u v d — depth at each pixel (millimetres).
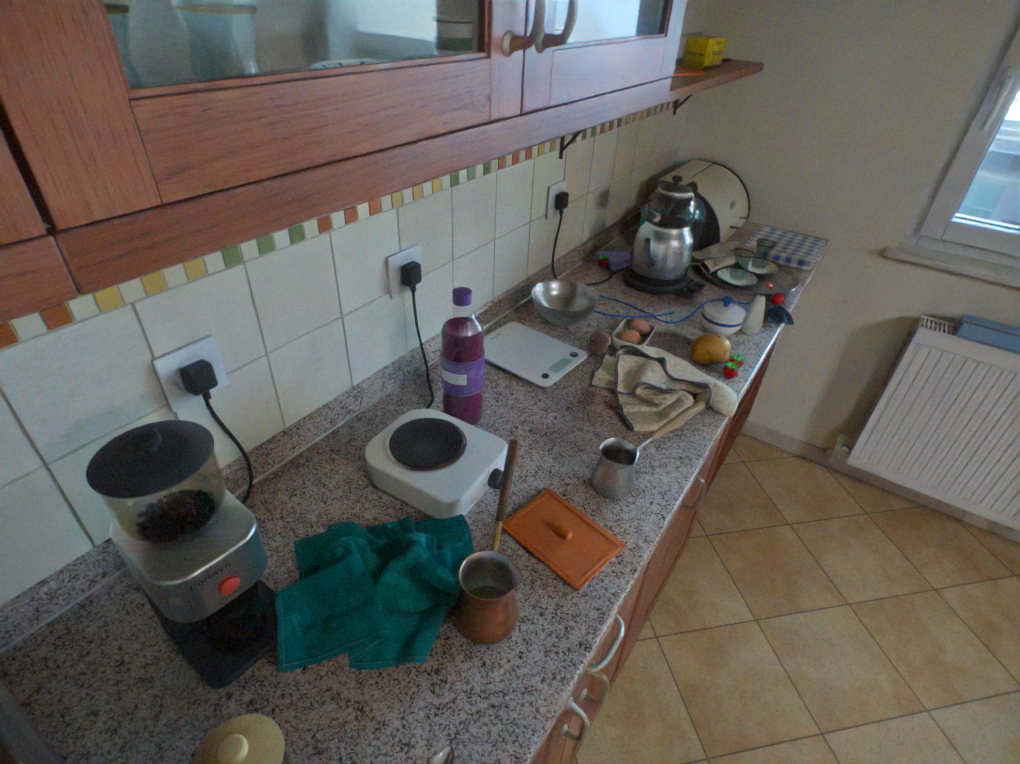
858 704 1578
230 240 410
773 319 1465
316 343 947
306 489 918
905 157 1744
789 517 2124
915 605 1844
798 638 1729
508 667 700
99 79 311
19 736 429
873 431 2055
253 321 828
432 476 876
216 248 403
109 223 341
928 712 1572
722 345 1233
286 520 865
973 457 1910
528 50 617
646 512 916
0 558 658
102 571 757
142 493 525
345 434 1029
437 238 1113
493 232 1270
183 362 750
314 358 956
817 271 2036
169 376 741
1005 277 1726
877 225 1869
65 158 311
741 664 1654
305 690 666
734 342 1367
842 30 1686
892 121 1721
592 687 1143
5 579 671
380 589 758
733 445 2439
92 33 301
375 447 922
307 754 613
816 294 2075
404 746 624
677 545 1586
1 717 420
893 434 2024
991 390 1789
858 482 2295
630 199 1882
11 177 295
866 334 2045
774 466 2346
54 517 693
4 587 674
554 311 1317
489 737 635
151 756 603
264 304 834
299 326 904
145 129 338
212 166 379
